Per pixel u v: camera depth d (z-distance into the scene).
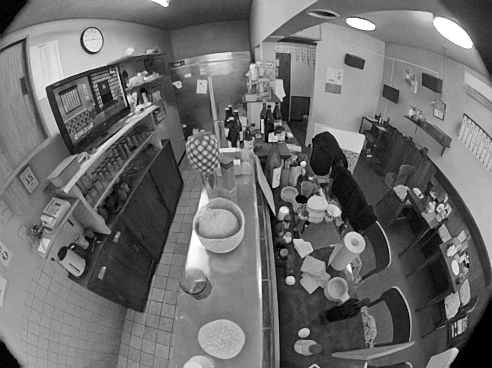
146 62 1.802
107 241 1.036
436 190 1.335
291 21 0.436
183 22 1.900
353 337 0.444
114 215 1.200
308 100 4.158
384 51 1.744
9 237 0.313
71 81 0.598
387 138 2.507
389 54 1.655
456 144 0.824
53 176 0.583
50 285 0.552
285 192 1.178
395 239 1.625
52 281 0.584
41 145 0.460
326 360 0.399
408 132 1.871
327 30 1.822
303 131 4.110
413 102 1.553
